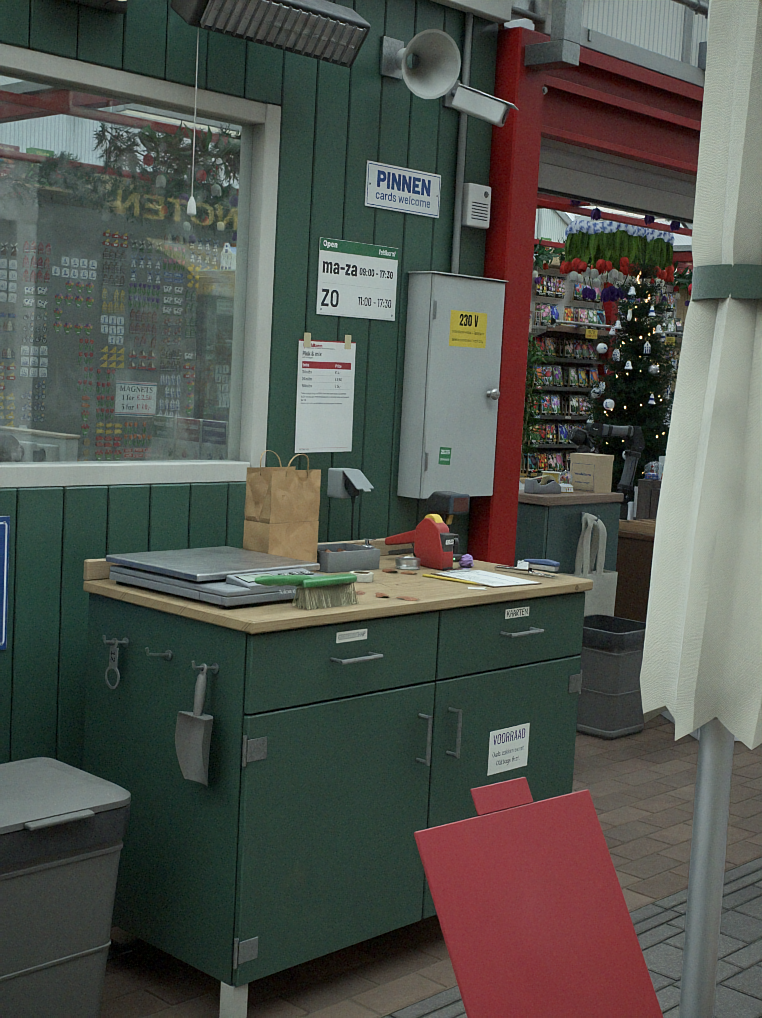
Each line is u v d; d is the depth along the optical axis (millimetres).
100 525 3296
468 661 3214
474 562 3728
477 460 4101
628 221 8425
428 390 3918
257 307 3573
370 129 3785
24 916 2603
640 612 6364
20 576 3156
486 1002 717
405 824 3117
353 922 3028
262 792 2794
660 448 7826
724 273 1486
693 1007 1583
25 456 4454
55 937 2662
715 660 1499
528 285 4217
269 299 3595
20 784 2708
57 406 8165
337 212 3731
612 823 4352
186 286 8740
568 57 4018
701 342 1526
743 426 1494
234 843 2789
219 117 3476
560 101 4316
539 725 3437
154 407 8660
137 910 3023
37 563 3184
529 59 4080
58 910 2656
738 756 5223
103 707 3084
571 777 3559
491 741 3306
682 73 4724
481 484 4126
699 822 1572
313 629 2847
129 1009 2943
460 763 3233
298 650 2823
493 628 3267
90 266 8217
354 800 2989
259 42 3309
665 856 4077
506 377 4189
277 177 3571
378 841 3058
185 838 2898
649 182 4890
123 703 3032
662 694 1556
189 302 8770
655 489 6688
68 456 4377
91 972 2739
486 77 4099
